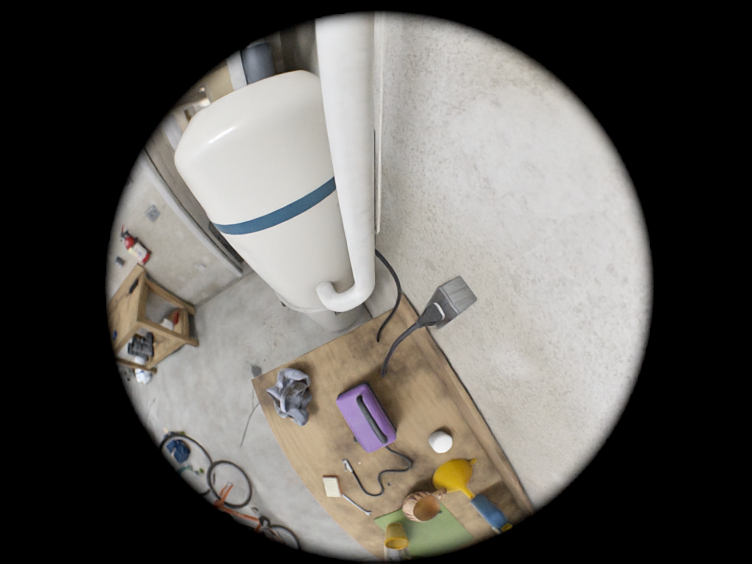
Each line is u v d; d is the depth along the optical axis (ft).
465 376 1.515
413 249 1.415
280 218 0.926
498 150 0.463
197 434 3.160
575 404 0.454
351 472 1.431
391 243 1.742
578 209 0.314
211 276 4.961
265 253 1.125
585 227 0.315
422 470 1.464
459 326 1.286
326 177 0.960
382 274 2.483
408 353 2.090
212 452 2.994
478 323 1.057
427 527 1.000
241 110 0.413
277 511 2.391
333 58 0.245
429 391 1.897
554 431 0.586
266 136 0.542
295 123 0.579
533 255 0.548
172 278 3.794
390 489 1.349
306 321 5.216
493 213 0.639
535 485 0.736
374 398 1.610
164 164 3.242
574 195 0.307
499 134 0.419
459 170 0.674
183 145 0.398
